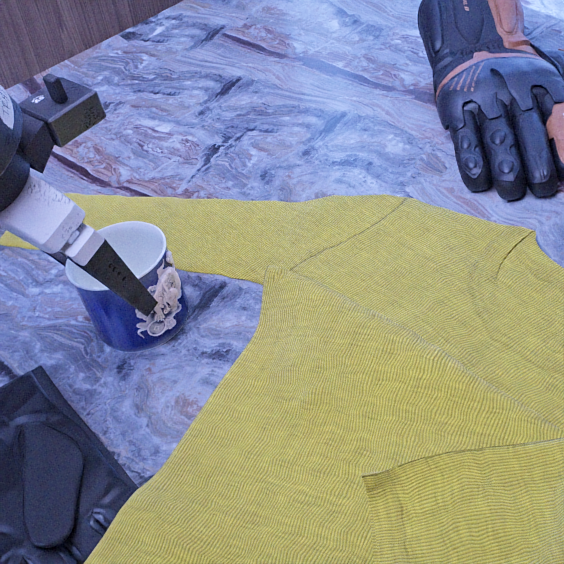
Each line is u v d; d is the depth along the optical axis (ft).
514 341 2.437
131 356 2.711
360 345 2.402
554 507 2.027
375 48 3.603
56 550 2.256
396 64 3.493
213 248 2.959
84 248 2.278
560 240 2.673
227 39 3.897
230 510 2.258
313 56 3.660
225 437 2.416
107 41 4.104
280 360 2.525
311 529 2.176
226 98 3.582
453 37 3.222
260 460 2.342
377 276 2.652
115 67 3.930
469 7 3.269
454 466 2.125
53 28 4.304
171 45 3.962
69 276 2.626
